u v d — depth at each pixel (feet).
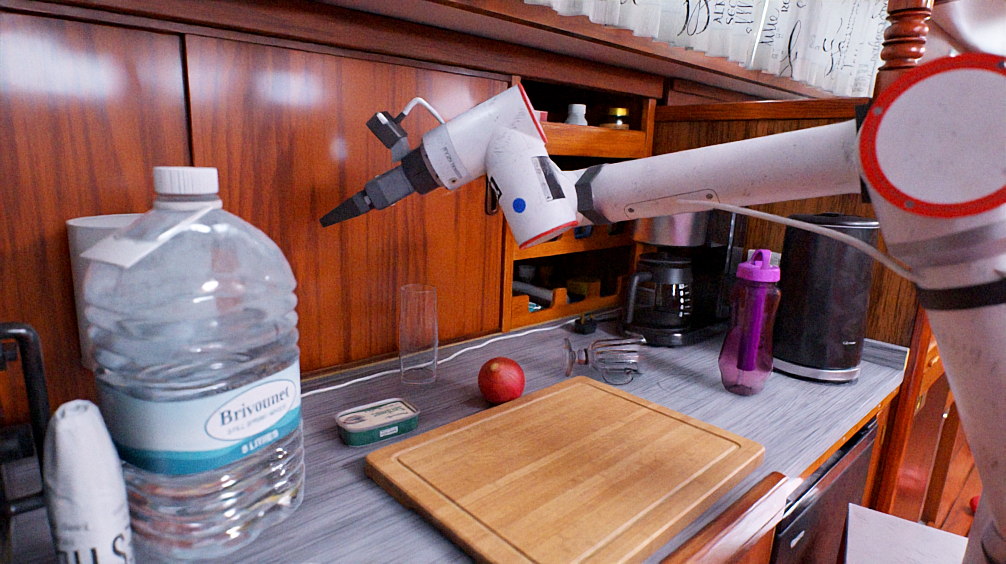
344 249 2.947
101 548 1.407
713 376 3.191
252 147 2.545
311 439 2.342
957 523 6.648
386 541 1.740
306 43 2.600
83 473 1.355
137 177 2.312
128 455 1.561
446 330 3.517
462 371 3.142
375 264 3.089
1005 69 1.226
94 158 2.202
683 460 2.138
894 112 1.345
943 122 1.299
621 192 2.275
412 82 3.027
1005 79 1.229
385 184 2.196
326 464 2.158
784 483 2.118
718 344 3.763
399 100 2.995
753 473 2.195
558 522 1.748
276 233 2.693
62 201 2.160
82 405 1.408
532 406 2.563
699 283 3.983
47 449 1.342
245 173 2.546
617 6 2.731
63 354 2.255
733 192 2.072
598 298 4.475
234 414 1.580
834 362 3.092
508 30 3.036
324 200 2.823
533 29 2.991
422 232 3.256
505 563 1.563
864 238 2.978
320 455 2.221
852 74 5.051
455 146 2.191
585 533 1.700
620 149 4.302
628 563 1.613
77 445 1.342
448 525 1.722
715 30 3.457
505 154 2.148
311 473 2.094
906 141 1.342
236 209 2.550
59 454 1.328
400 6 2.611
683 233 3.513
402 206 3.133
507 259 3.717
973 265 1.355
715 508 1.963
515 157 2.138
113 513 1.433
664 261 3.633
